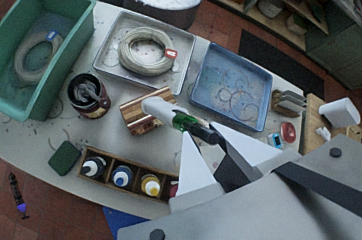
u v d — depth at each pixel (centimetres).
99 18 63.5
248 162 10.0
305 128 77.9
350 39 144.5
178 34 68.7
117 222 119.7
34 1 48.5
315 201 5.3
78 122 54.6
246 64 72.5
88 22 52.6
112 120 57.5
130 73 61.7
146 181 47.5
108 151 55.2
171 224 6.6
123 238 6.3
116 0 157.6
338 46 161.5
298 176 6.2
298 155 8.7
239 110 68.9
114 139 56.5
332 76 214.5
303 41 197.0
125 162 55.3
